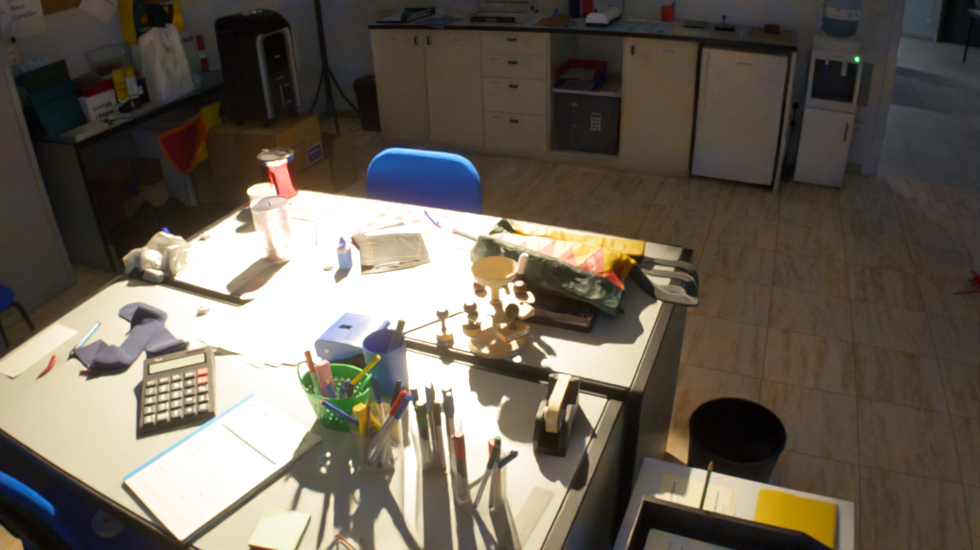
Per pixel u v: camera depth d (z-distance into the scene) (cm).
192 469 105.2
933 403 214.0
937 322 257.6
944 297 274.3
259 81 339.3
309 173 376.8
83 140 293.7
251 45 330.1
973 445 193.5
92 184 340.4
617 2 421.5
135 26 343.2
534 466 105.8
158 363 127.5
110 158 358.6
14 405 120.2
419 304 149.6
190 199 373.5
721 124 377.4
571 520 95.7
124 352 134.4
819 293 283.2
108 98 323.4
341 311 148.7
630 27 372.3
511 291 135.2
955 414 207.7
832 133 371.0
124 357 132.1
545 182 407.2
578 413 116.6
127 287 162.7
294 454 108.0
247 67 338.4
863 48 370.4
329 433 114.1
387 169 215.0
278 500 100.4
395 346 121.9
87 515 131.3
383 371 119.9
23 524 97.2
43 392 124.2
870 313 267.0
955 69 723.0
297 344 137.7
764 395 226.2
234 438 112.1
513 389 123.2
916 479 184.5
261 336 140.6
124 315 149.7
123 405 121.0
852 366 236.7
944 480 182.3
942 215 350.6
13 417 116.9
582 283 140.4
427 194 212.7
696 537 104.1
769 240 329.6
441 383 125.5
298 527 94.6
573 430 112.8
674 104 382.0
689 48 362.5
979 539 160.6
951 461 188.8
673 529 106.0
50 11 306.4
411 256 169.0
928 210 357.0
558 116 423.5
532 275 143.2
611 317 142.9
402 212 195.4
